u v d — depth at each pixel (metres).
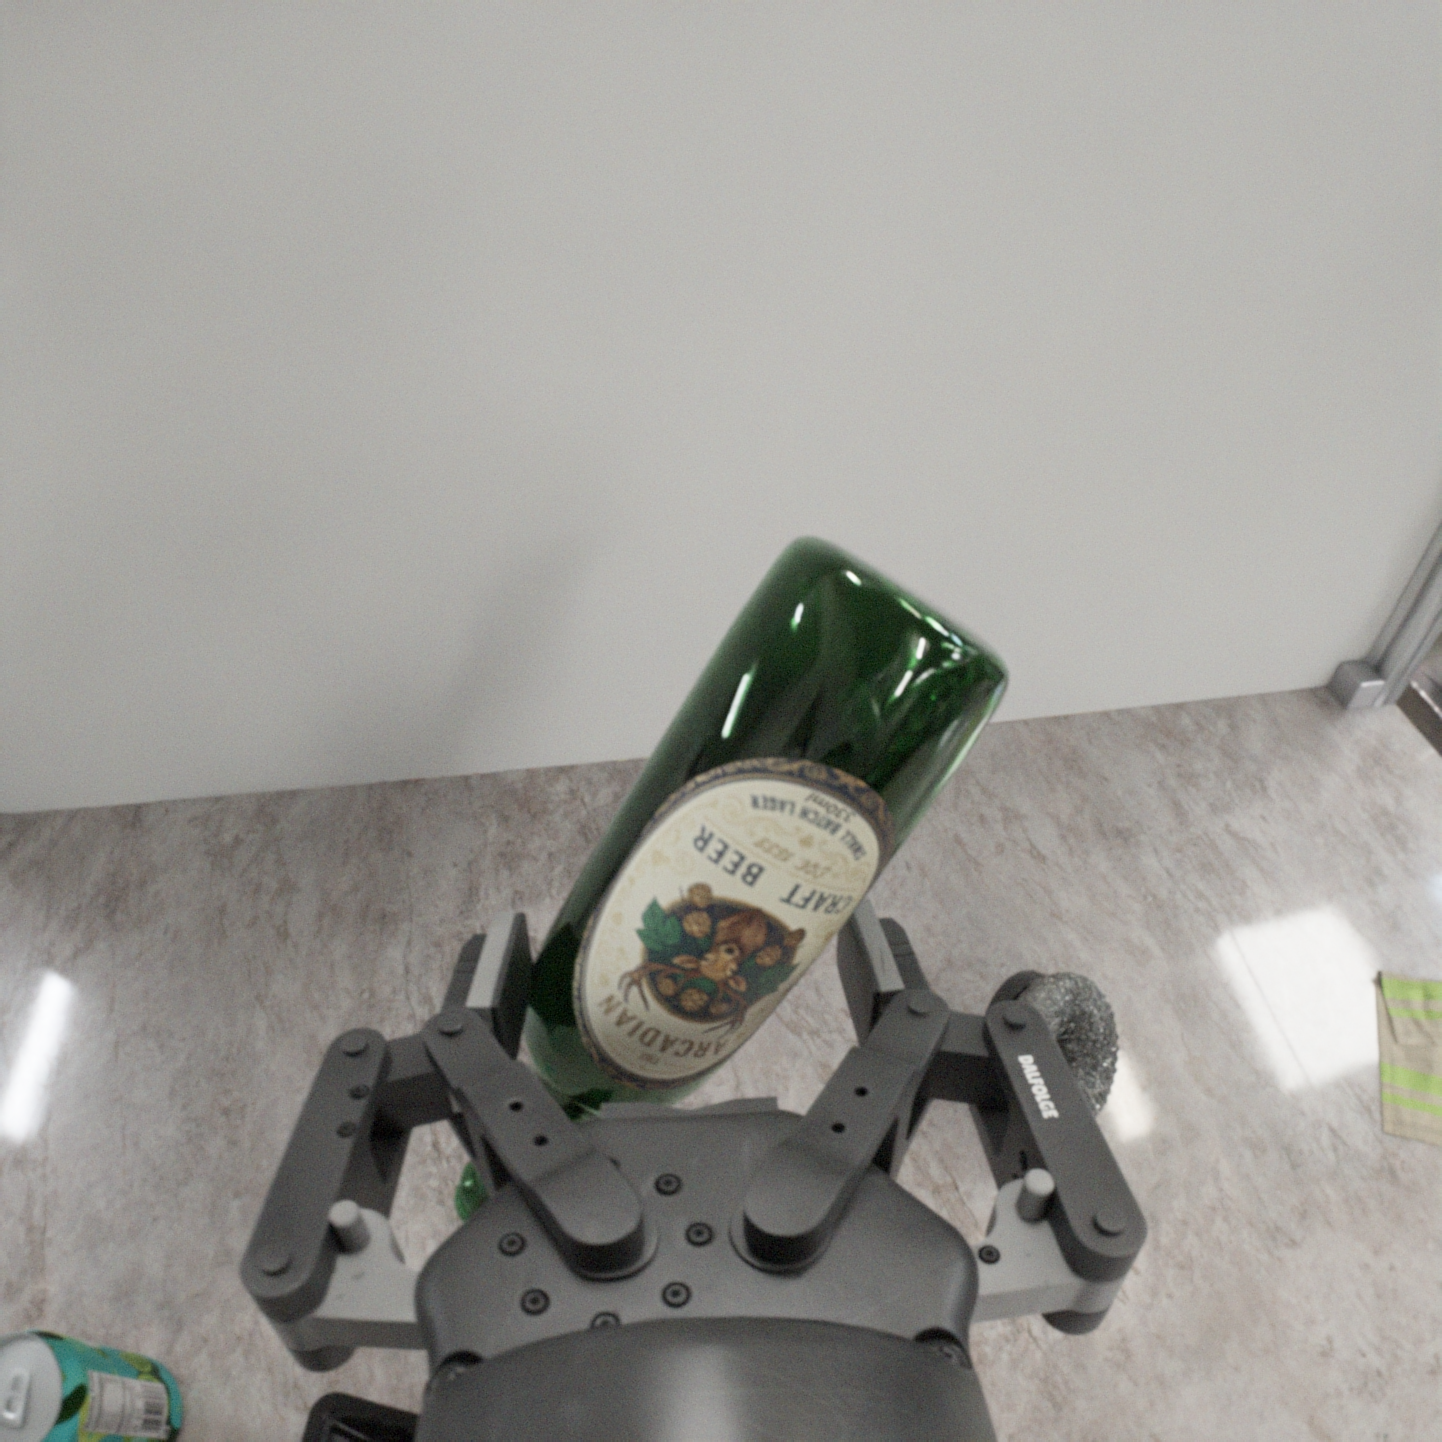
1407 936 0.544
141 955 0.550
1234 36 0.350
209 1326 0.367
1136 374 0.506
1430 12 0.326
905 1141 0.143
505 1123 0.122
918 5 0.342
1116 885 0.599
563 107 0.363
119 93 0.310
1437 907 0.561
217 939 0.564
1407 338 0.493
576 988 0.174
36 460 0.437
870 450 0.529
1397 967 0.525
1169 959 0.548
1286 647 0.717
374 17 0.315
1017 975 0.477
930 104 0.379
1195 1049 0.495
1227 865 0.607
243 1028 0.512
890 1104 0.125
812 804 0.151
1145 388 0.514
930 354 0.486
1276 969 0.535
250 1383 0.347
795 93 0.371
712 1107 0.134
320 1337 0.099
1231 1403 0.332
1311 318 0.481
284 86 0.329
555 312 0.441
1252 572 0.643
